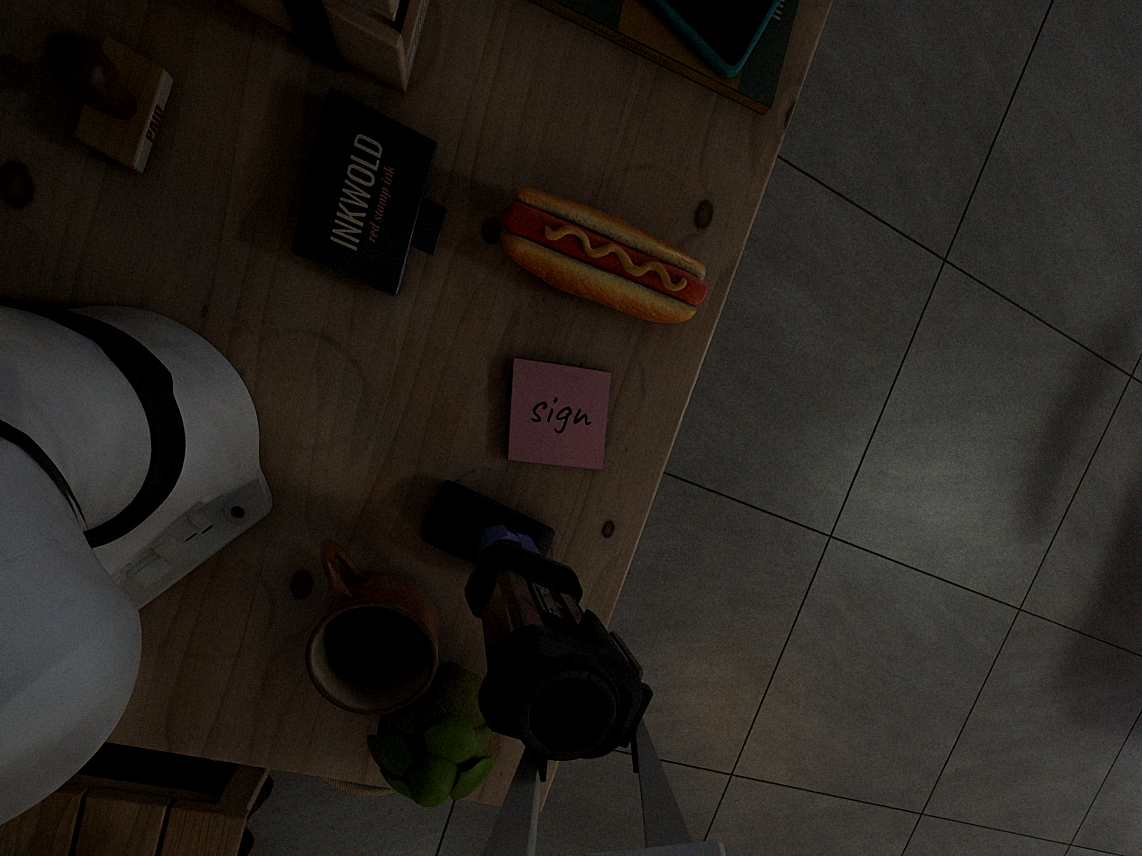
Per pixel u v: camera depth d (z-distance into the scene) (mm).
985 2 1252
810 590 1512
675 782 1556
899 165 1293
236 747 540
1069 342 1521
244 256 450
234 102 425
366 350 486
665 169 509
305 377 480
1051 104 1346
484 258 491
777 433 1380
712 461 1357
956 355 1447
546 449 533
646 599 1402
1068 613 1761
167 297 444
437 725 481
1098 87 1365
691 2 459
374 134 434
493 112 467
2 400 226
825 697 1610
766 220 1251
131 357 347
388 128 436
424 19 437
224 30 414
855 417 1420
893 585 1573
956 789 1829
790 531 1454
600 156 493
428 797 477
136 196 425
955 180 1334
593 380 528
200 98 420
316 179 432
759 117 517
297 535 508
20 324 282
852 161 1266
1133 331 1563
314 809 1326
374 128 433
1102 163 1416
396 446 510
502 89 464
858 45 1210
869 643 1602
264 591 512
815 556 1490
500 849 209
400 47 393
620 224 474
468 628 566
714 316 551
